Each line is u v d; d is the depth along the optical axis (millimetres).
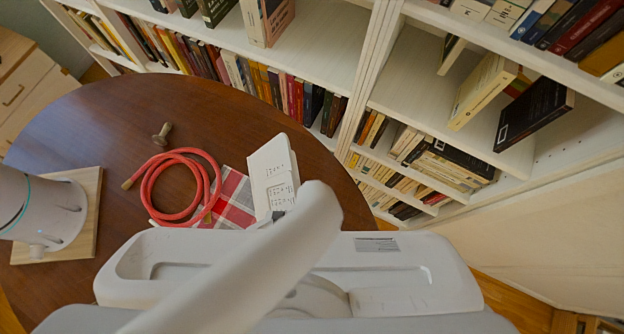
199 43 688
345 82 554
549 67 293
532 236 634
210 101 612
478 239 828
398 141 647
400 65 571
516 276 942
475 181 630
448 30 321
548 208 495
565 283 789
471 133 517
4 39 991
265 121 593
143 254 140
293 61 573
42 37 1280
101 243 505
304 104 725
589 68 281
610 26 240
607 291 686
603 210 421
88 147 576
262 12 496
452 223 800
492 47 309
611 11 230
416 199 897
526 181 494
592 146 366
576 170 396
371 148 747
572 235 538
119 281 109
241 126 589
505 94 549
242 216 524
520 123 440
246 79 756
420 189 855
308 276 112
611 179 349
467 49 590
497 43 303
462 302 112
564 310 1119
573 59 288
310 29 605
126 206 531
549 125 490
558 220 518
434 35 603
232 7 629
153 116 600
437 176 697
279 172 225
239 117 597
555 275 756
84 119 601
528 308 1127
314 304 112
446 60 521
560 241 585
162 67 927
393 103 538
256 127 588
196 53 730
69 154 570
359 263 141
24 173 411
